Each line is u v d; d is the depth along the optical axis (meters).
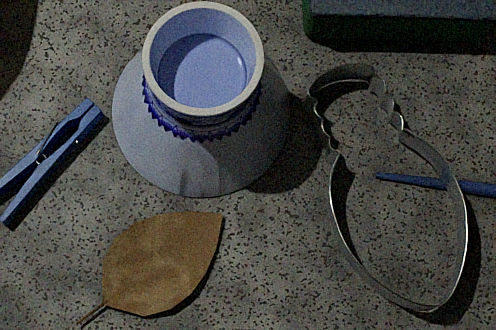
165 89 0.436
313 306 0.467
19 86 0.486
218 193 0.475
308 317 0.466
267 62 0.479
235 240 0.473
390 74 0.499
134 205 0.474
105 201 0.474
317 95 0.494
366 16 0.469
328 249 0.475
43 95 0.485
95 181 0.476
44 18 0.496
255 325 0.464
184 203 0.476
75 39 0.494
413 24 0.479
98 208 0.473
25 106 0.483
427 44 0.505
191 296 0.465
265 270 0.470
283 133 0.482
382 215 0.481
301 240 0.475
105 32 0.496
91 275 0.465
